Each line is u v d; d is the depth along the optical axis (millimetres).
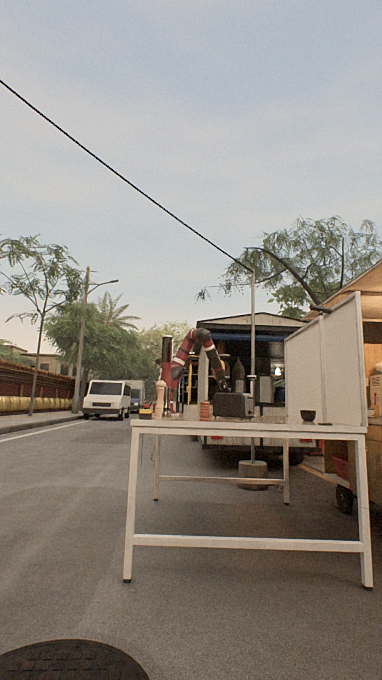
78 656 1255
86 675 1170
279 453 6495
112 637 1366
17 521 2615
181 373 2749
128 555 1801
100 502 3171
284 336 5108
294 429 1912
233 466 5246
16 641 1326
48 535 2366
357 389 2041
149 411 1988
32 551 2111
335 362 2365
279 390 6223
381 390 3286
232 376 7460
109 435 9322
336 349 2356
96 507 3019
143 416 1983
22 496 3282
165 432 1914
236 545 1813
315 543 1818
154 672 1196
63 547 2182
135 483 1864
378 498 2412
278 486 3781
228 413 2416
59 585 1736
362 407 1937
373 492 2477
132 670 1201
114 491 3572
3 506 2963
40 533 2397
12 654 1258
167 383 2678
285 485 3317
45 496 3308
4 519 2648
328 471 3372
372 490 2491
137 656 1268
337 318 2356
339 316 2325
